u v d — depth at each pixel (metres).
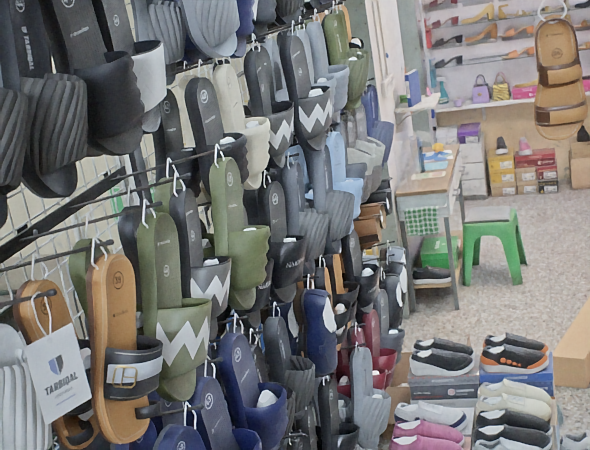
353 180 2.571
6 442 1.077
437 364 3.770
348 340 2.994
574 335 4.553
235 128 2.009
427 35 7.042
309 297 2.253
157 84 1.564
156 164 1.912
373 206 2.920
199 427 1.495
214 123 1.894
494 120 7.639
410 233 5.300
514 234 5.657
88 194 1.658
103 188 1.715
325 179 2.411
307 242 2.270
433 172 5.595
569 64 1.153
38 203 3.794
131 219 1.519
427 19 7.074
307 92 2.283
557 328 5.017
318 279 2.374
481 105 7.355
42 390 1.063
